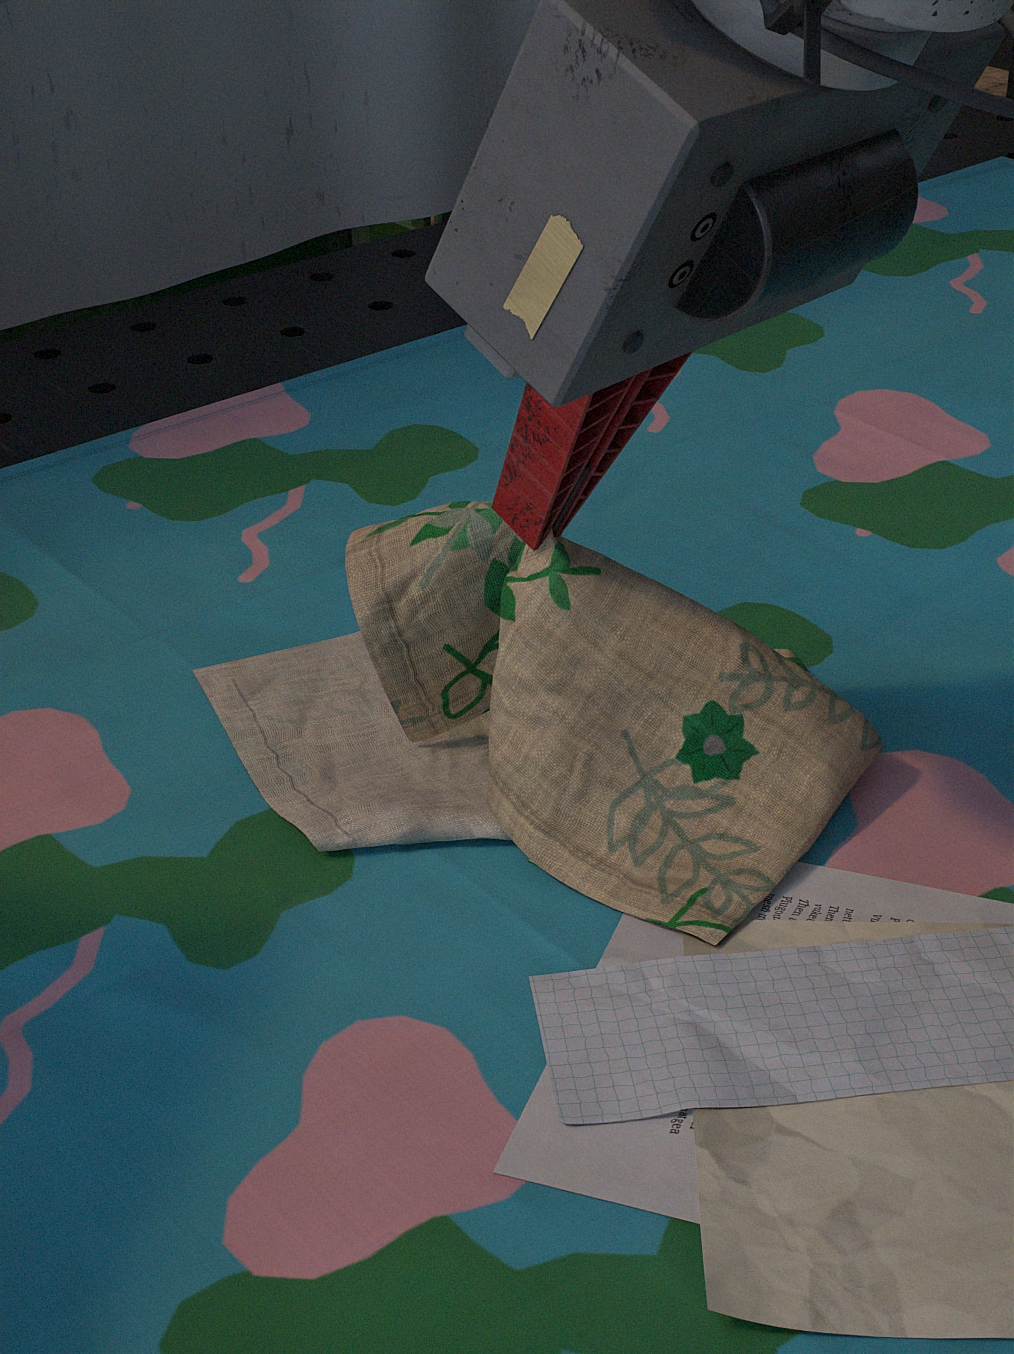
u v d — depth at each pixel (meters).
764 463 0.849
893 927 0.588
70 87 0.960
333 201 1.092
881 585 0.759
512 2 1.119
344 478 0.844
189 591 0.766
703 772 0.620
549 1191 0.505
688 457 0.855
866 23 0.467
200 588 0.767
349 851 0.625
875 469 0.842
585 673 0.616
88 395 0.922
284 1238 0.494
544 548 0.618
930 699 0.692
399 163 1.096
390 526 0.646
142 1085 0.540
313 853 0.625
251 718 0.688
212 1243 0.493
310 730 0.681
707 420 0.885
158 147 1.001
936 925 0.588
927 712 0.685
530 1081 0.538
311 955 0.584
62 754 0.674
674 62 0.462
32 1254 0.491
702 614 0.629
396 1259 0.488
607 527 0.803
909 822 0.633
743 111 0.460
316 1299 0.478
